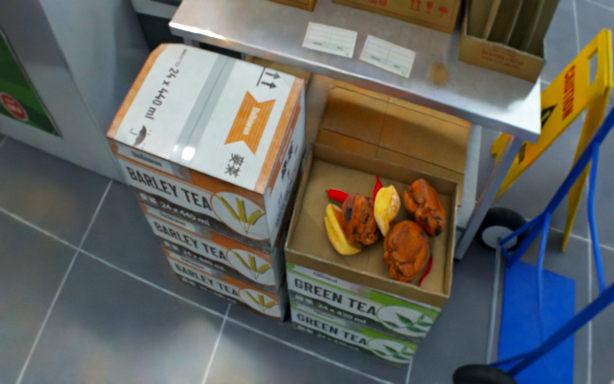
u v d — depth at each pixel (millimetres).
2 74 1361
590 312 817
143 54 1544
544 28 959
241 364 1342
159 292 1449
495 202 1578
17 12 1092
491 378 1117
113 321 1403
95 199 1614
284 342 1373
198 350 1362
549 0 907
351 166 1117
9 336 1374
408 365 1329
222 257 1158
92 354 1353
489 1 964
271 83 968
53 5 1075
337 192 1067
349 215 939
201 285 1411
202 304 1430
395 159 1419
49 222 1572
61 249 1522
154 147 898
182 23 1116
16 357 1343
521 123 955
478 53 1008
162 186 984
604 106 1079
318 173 1117
